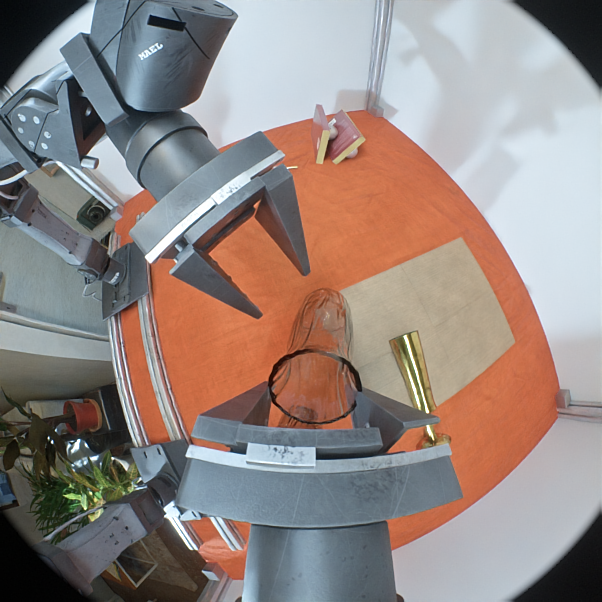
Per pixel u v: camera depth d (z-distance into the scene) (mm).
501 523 144
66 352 501
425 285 388
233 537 247
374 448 60
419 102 399
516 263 375
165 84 56
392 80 418
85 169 353
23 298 375
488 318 355
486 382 322
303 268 178
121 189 507
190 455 54
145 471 288
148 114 76
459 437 299
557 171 170
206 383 373
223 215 98
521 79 118
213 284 123
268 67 367
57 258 594
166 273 450
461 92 265
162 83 54
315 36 297
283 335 389
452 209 440
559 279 255
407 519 256
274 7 193
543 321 326
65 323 581
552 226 236
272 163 105
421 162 493
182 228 96
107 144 348
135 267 424
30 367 383
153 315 413
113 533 91
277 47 312
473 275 384
